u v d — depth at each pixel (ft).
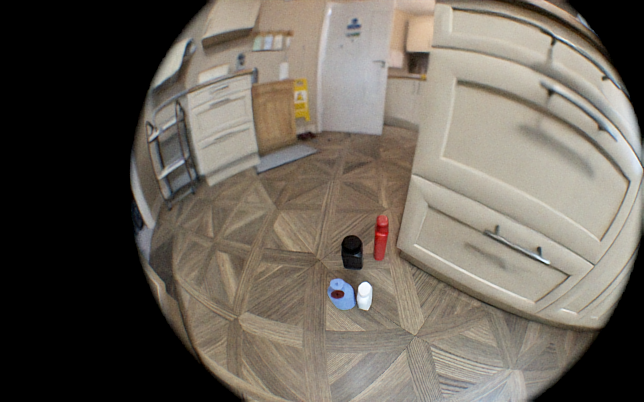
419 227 1.438
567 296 0.564
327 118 6.921
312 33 4.259
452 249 1.326
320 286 1.639
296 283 1.592
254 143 3.568
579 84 0.267
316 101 6.302
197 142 1.948
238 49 2.361
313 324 1.209
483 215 1.012
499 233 0.970
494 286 1.142
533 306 0.865
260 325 0.955
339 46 5.012
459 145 0.967
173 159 1.776
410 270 1.992
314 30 4.211
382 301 1.593
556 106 0.455
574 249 0.547
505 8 0.312
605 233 0.304
